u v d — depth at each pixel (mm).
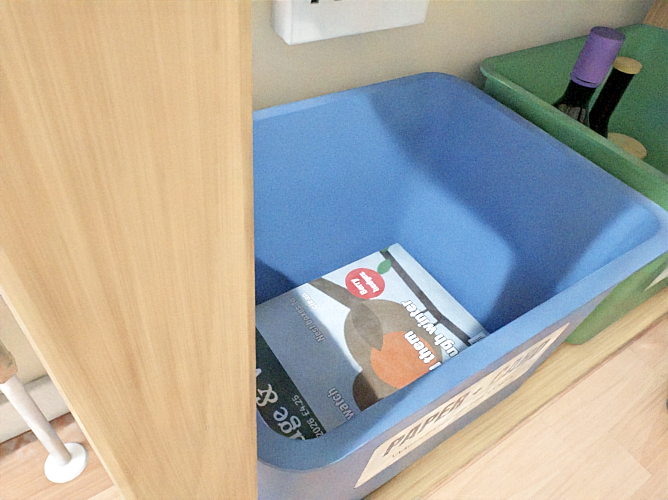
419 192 597
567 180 434
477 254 550
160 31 50
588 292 315
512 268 514
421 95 512
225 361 99
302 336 527
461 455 488
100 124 53
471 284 572
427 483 465
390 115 504
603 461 607
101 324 73
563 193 441
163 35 51
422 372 511
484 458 594
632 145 714
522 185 474
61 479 525
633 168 432
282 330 529
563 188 439
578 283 320
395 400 248
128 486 111
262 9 404
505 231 508
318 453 225
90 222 60
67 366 75
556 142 442
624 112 755
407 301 576
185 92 56
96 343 75
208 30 53
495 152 489
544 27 634
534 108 505
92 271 65
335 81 497
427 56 548
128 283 70
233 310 89
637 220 394
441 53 558
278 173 465
